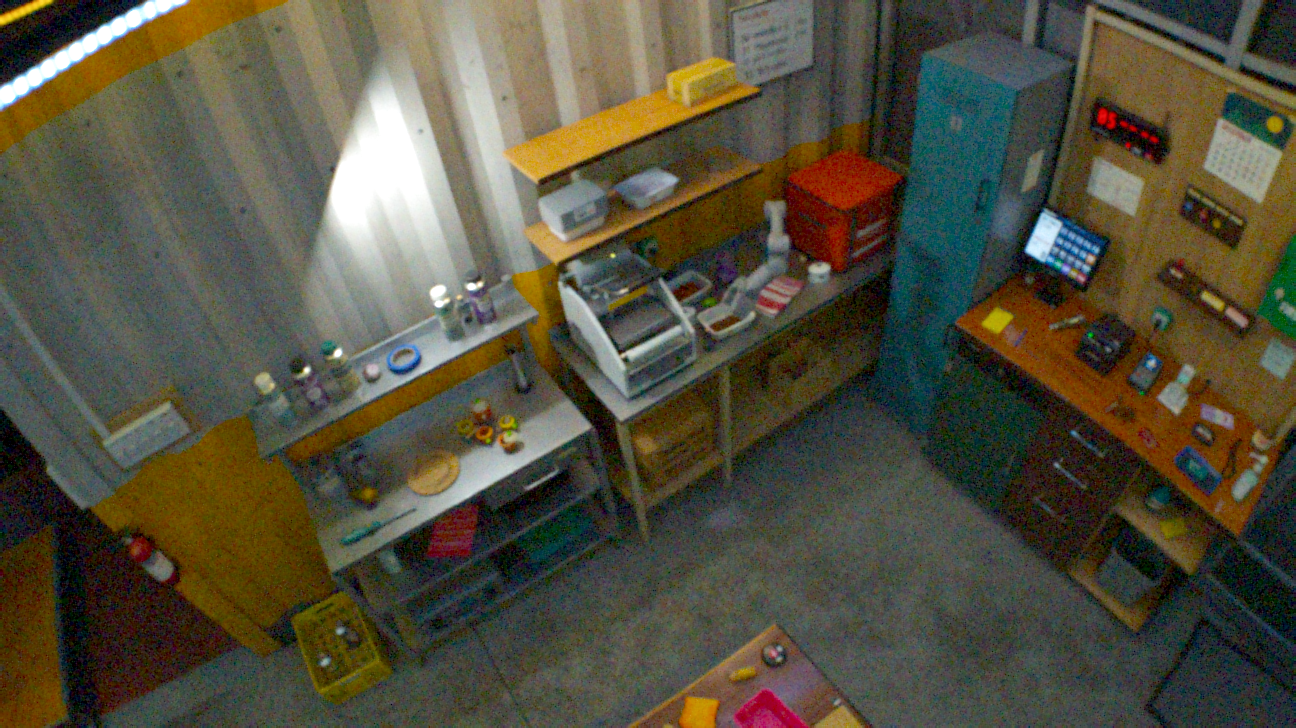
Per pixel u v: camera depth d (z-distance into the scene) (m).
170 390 1.858
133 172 1.499
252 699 2.546
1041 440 2.303
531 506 2.569
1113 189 2.092
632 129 2.086
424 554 2.462
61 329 1.588
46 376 1.588
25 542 2.923
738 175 2.385
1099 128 2.000
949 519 2.823
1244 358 1.825
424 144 1.944
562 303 2.599
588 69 2.104
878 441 3.180
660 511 3.064
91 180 1.439
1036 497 2.441
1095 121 2.000
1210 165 1.686
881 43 2.738
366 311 2.168
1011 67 1.979
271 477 2.308
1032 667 2.277
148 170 1.538
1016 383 2.297
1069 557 2.388
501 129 2.058
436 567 2.417
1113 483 2.056
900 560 2.724
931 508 2.877
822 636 2.542
